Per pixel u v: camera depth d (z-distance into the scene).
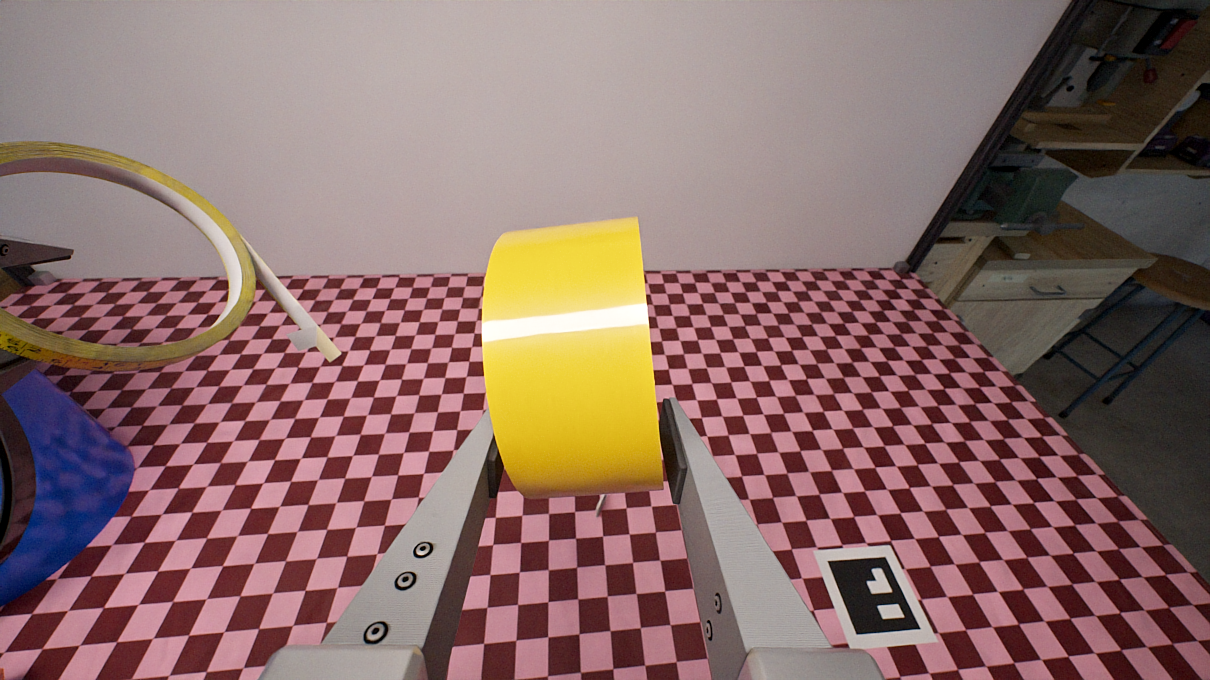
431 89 0.585
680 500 0.121
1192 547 1.461
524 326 0.107
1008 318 1.513
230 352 0.640
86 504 0.444
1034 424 0.628
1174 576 0.489
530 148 0.652
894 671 0.413
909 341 0.737
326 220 0.702
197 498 0.490
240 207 0.673
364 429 0.563
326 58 0.550
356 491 0.506
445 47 0.553
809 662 0.068
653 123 0.644
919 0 0.566
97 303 0.695
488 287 0.112
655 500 0.518
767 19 0.565
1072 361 1.766
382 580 0.078
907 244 0.850
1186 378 2.024
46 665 0.382
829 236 0.819
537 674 0.397
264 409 0.575
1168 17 1.083
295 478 0.512
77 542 0.441
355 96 0.582
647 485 0.123
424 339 0.679
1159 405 1.897
